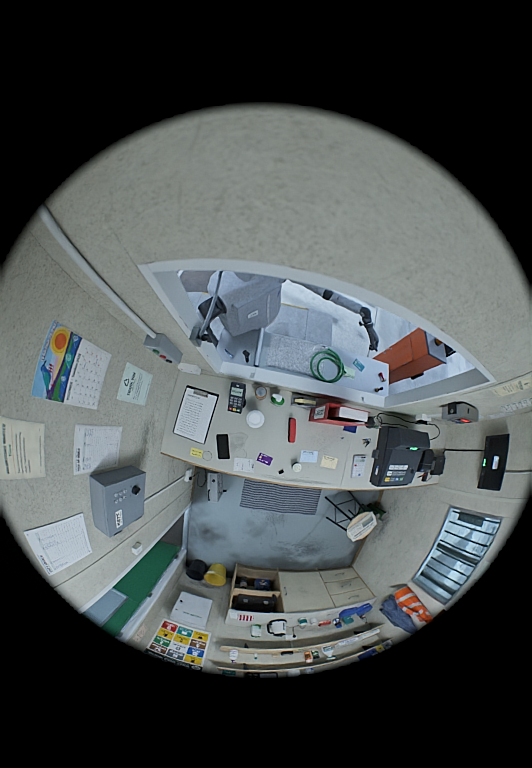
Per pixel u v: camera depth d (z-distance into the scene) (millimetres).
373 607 579
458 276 104
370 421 1060
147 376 774
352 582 1122
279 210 139
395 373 1575
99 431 483
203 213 148
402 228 101
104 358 471
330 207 118
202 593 1082
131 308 411
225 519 1729
